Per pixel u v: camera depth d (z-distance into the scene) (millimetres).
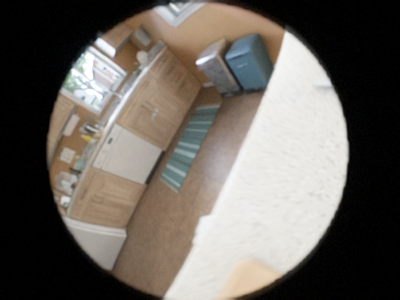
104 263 1598
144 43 1760
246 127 1303
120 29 1522
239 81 1470
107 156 1582
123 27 1535
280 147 117
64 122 1409
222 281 96
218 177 1259
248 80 1295
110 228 1743
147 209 1798
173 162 1876
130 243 1713
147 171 1959
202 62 1344
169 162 1946
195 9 1059
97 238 1516
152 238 1473
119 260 1711
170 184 1704
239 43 1115
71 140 1720
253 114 1315
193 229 1179
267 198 106
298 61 141
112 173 1655
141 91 1693
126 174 1774
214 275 103
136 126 1751
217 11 1012
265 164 120
